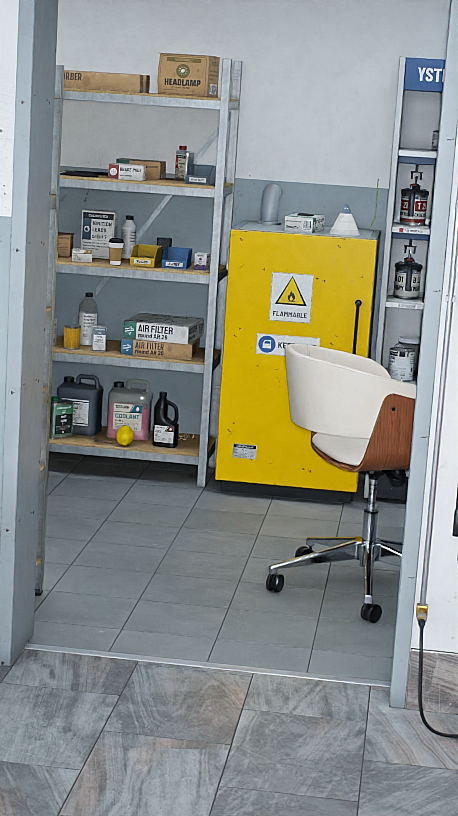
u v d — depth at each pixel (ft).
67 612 16.452
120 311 22.980
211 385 21.709
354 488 21.307
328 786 12.708
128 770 12.768
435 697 14.352
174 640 15.824
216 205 21.188
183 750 13.219
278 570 18.357
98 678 14.692
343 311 20.867
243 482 21.723
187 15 22.047
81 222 22.803
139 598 17.053
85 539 19.105
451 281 13.540
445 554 14.118
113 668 14.965
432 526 13.986
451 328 13.725
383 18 21.715
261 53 22.017
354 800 12.484
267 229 21.181
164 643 15.722
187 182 21.414
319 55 21.921
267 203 21.931
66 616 16.328
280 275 20.882
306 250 20.775
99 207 22.727
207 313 21.487
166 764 12.926
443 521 14.063
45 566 17.952
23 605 15.143
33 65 13.754
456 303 13.678
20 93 13.786
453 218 13.543
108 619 16.317
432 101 21.767
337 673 15.205
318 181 22.254
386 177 22.122
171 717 13.893
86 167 22.640
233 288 20.997
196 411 23.121
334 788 12.678
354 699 14.576
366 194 22.203
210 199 22.499
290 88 22.058
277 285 20.912
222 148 21.032
